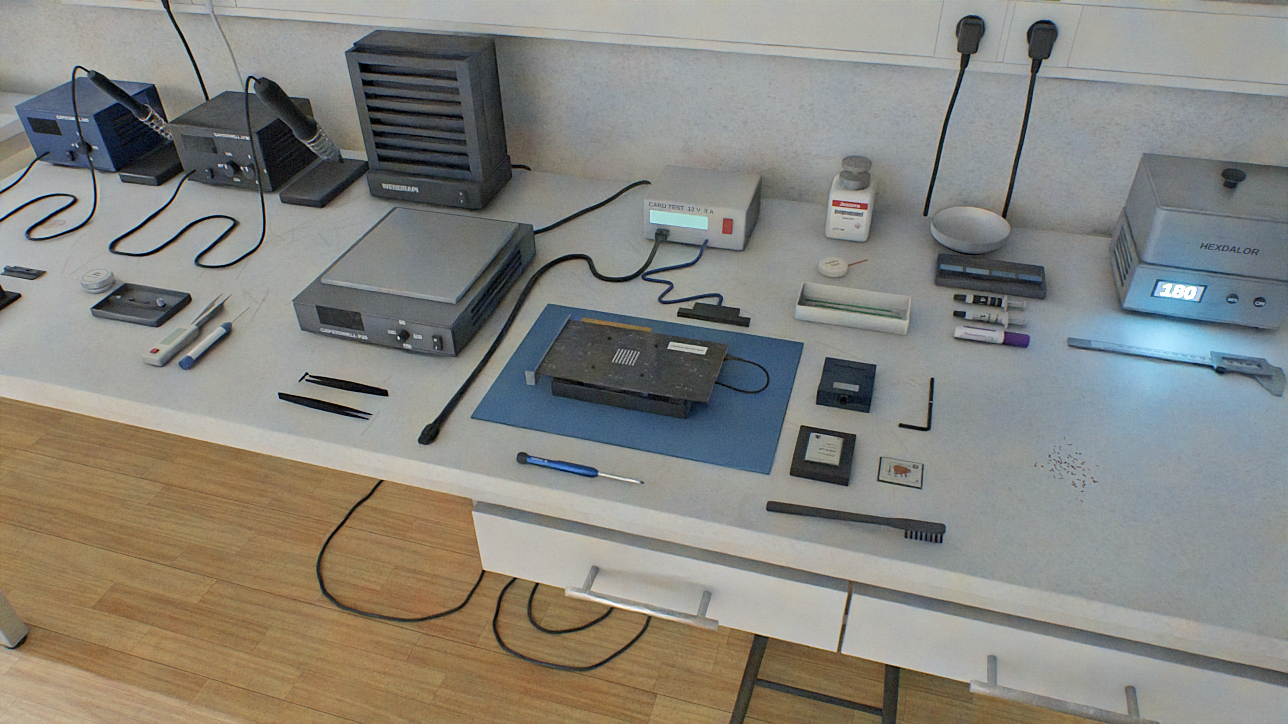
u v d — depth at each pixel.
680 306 1.182
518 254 1.226
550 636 1.677
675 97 1.433
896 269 1.244
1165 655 0.833
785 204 1.404
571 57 1.445
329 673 1.624
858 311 1.151
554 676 1.609
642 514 0.901
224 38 1.533
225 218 1.410
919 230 1.329
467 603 1.742
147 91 1.577
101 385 1.075
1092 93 1.249
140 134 1.586
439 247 1.196
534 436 0.985
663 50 1.393
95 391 1.066
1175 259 1.082
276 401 1.043
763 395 1.027
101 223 1.407
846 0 1.215
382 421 1.010
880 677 1.593
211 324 1.173
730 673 1.606
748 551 0.917
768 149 1.439
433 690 1.592
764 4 1.249
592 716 1.545
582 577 1.013
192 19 1.613
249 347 1.130
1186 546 0.840
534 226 1.365
